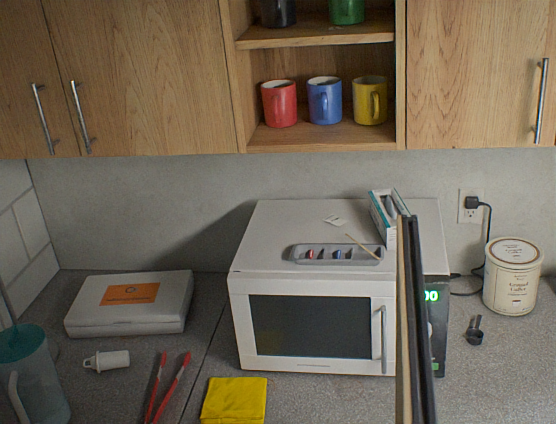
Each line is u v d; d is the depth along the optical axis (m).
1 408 1.427
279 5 1.214
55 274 1.955
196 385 1.441
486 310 1.586
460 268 1.736
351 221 1.499
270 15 1.261
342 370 1.403
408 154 1.592
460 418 1.273
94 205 1.841
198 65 1.222
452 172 1.596
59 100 1.313
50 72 1.284
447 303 1.263
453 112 1.182
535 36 1.087
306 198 1.707
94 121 1.324
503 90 1.144
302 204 1.606
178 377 1.449
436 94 1.170
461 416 1.278
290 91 1.338
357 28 1.200
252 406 1.350
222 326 1.634
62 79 1.287
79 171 1.789
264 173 1.691
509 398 1.308
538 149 1.525
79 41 1.238
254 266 1.357
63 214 1.878
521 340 1.469
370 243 1.398
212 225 1.805
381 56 1.447
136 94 1.276
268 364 1.432
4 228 1.701
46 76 1.290
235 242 1.821
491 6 1.075
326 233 1.458
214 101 1.255
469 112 1.177
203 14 1.169
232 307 1.364
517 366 1.392
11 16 1.235
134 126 1.314
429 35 1.118
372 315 1.310
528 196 1.592
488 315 1.567
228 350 1.544
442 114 1.188
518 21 1.079
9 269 1.722
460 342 1.486
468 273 1.739
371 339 1.345
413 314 0.564
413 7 1.099
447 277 1.252
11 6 1.225
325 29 1.220
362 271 1.299
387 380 1.395
